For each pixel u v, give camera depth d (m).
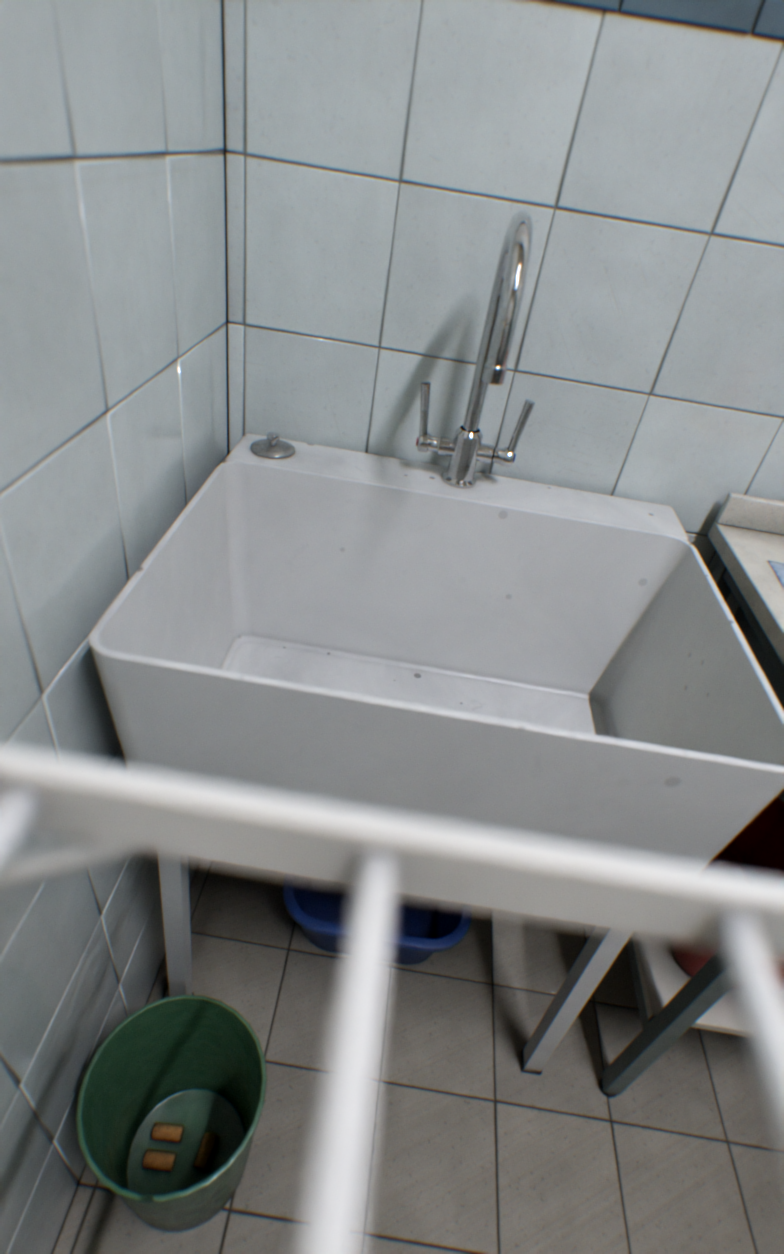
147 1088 1.008
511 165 0.825
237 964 1.253
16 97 0.449
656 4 0.723
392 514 0.993
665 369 0.949
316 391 1.023
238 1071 0.988
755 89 0.759
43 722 0.633
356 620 1.107
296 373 1.010
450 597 1.064
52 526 0.588
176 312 0.782
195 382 0.886
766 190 0.813
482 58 0.767
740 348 0.922
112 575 0.732
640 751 0.611
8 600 0.540
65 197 0.523
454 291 0.917
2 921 0.618
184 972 1.075
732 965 0.187
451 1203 1.013
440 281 0.912
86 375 0.601
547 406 0.999
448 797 0.690
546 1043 1.093
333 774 0.687
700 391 0.962
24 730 0.601
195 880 1.376
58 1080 0.825
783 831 1.199
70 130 0.518
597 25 0.741
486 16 0.746
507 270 0.687
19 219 0.473
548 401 0.995
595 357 0.950
